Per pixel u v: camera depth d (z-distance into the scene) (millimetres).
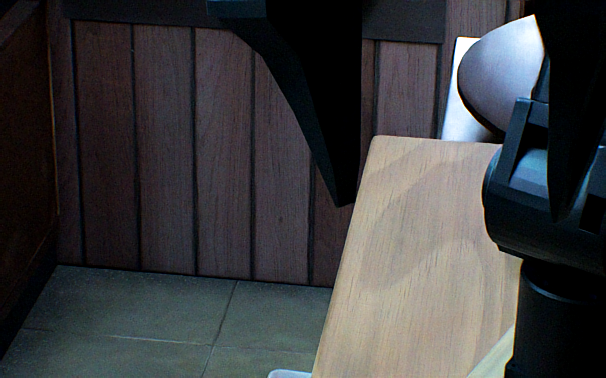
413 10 2421
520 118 711
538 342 755
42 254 2579
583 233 693
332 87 564
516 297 878
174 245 2664
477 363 816
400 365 813
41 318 2554
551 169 510
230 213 2622
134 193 2632
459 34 2432
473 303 871
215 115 2549
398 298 874
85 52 2533
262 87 2516
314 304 2610
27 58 2417
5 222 2371
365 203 979
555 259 714
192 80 2530
